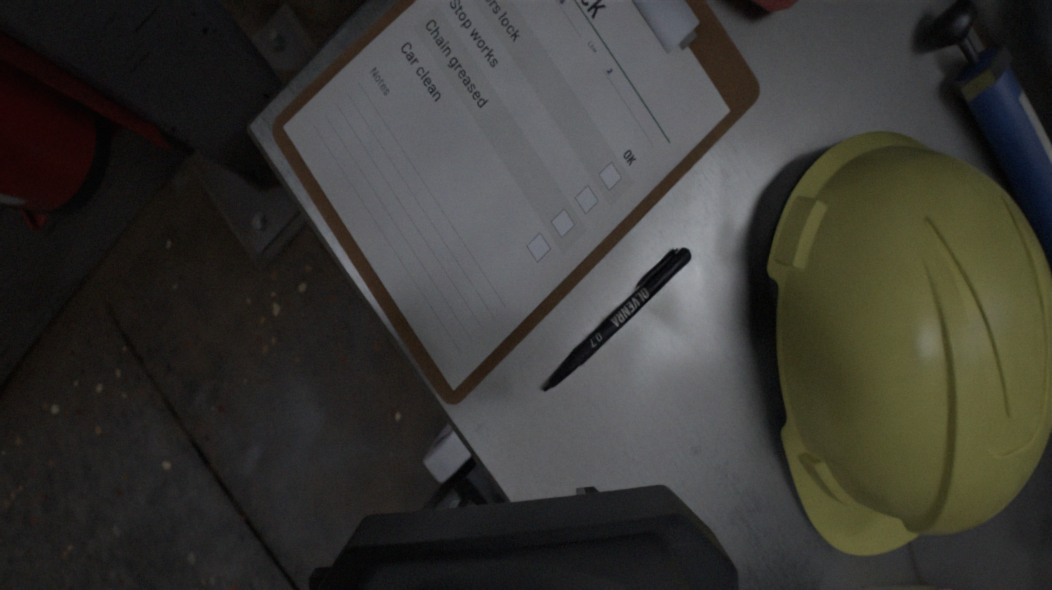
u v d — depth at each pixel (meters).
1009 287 0.347
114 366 1.274
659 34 0.500
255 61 0.904
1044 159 0.486
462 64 0.489
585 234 0.493
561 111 0.495
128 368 1.277
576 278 0.493
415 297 0.481
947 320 0.352
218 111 0.905
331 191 0.478
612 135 0.498
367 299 0.482
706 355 0.503
